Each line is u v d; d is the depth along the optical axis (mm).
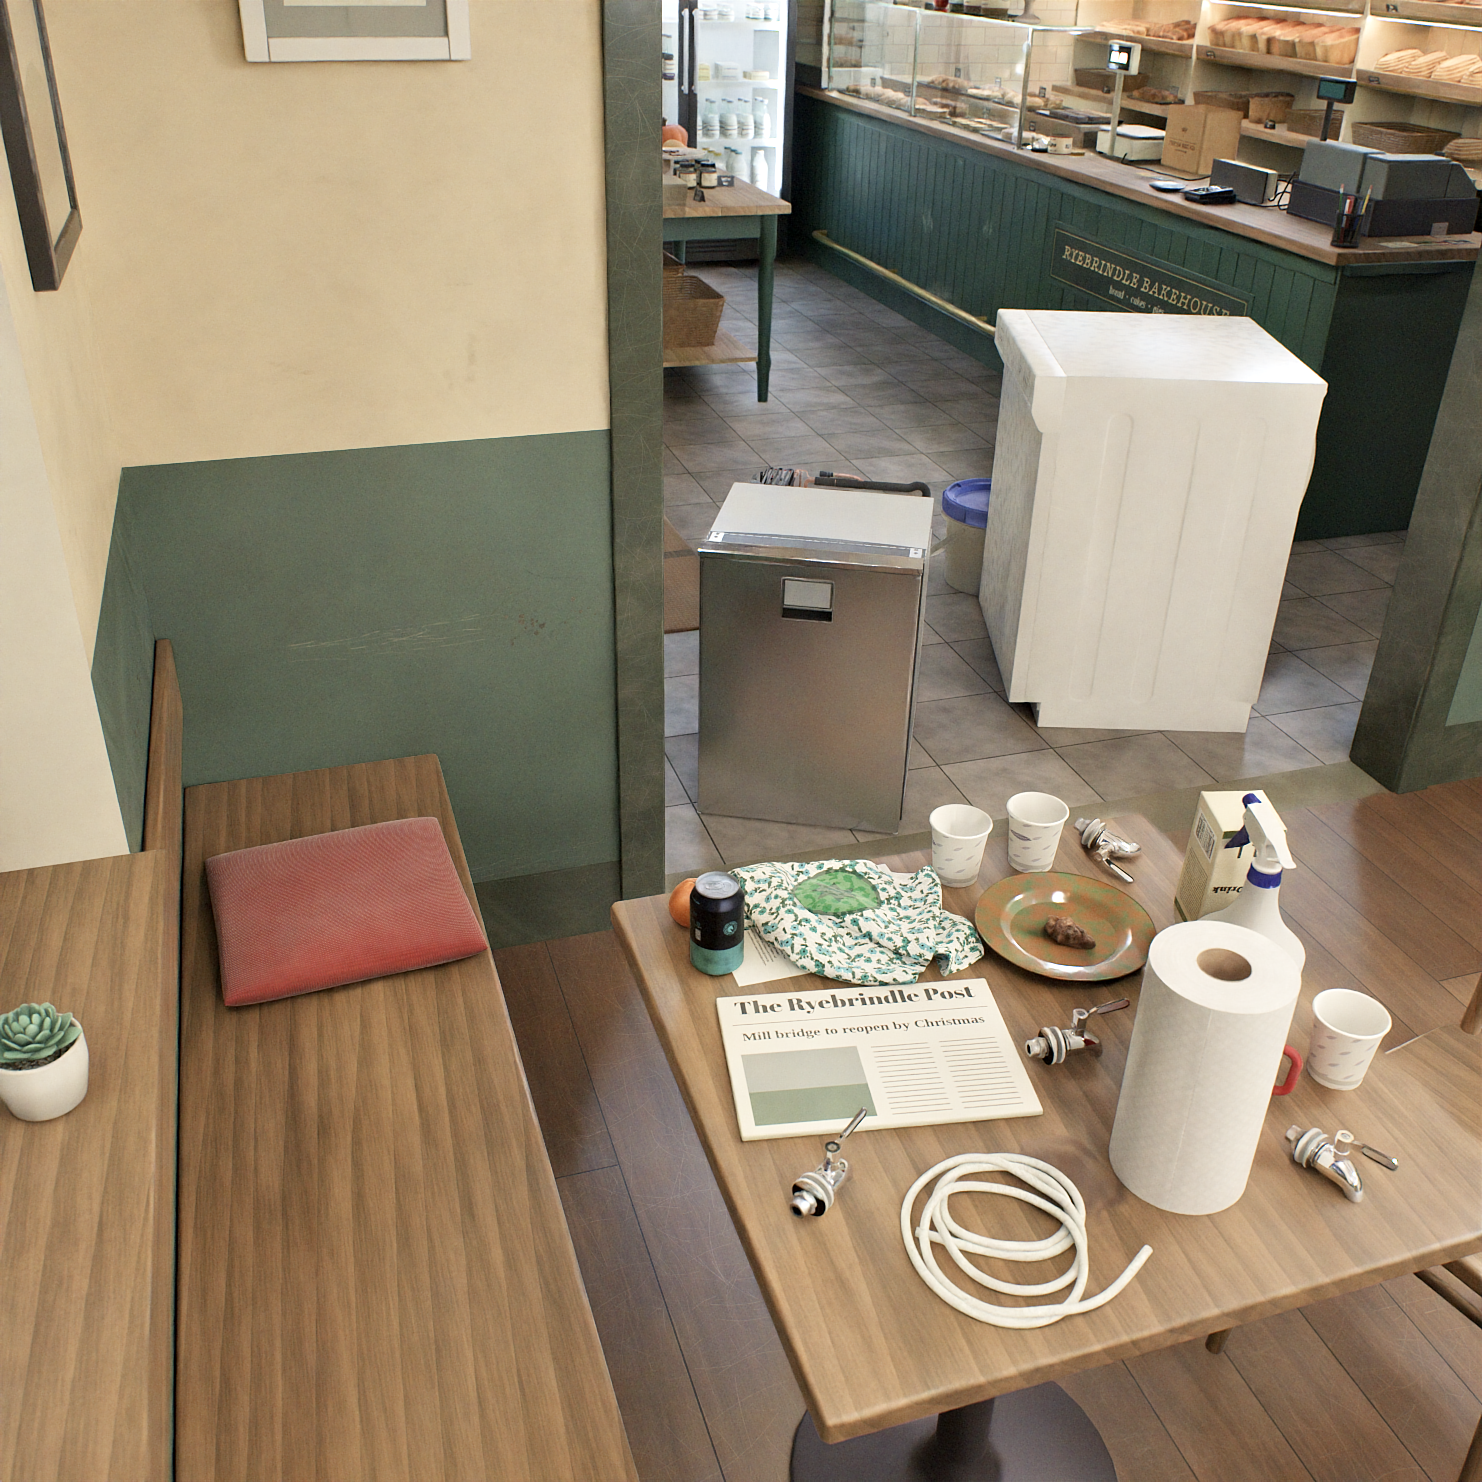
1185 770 3409
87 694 1564
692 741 3474
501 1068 1834
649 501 2407
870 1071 1416
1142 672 3502
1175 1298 1196
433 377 2213
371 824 2313
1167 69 8626
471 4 1984
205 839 2265
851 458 5316
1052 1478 1820
